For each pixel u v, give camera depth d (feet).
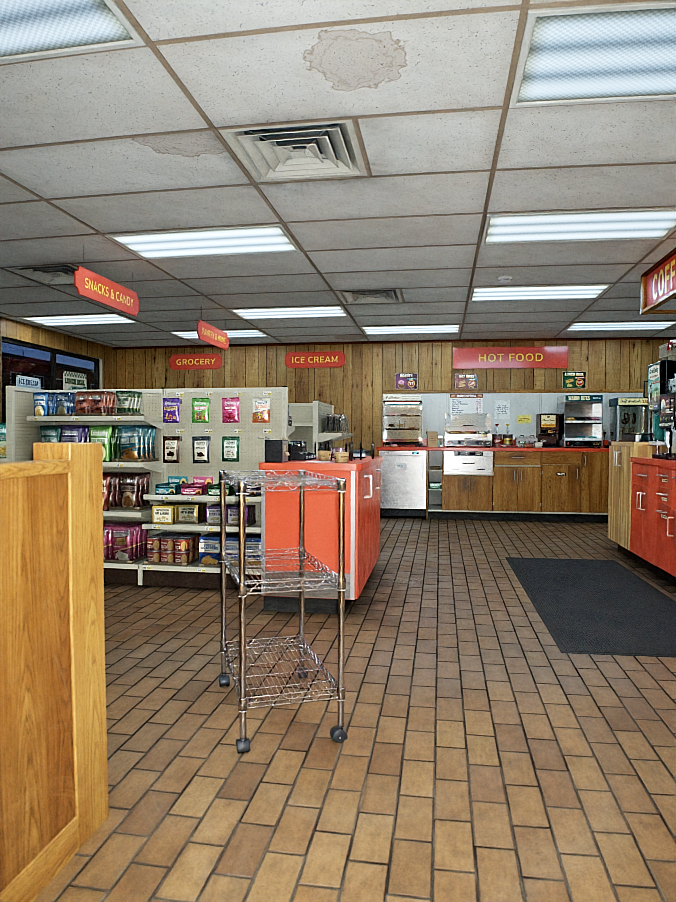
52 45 6.757
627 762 6.360
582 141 9.068
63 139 9.052
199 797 5.745
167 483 14.782
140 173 10.289
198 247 14.322
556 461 24.999
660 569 15.031
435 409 28.106
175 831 5.225
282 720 7.378
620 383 26.847
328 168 10.198
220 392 14.973
